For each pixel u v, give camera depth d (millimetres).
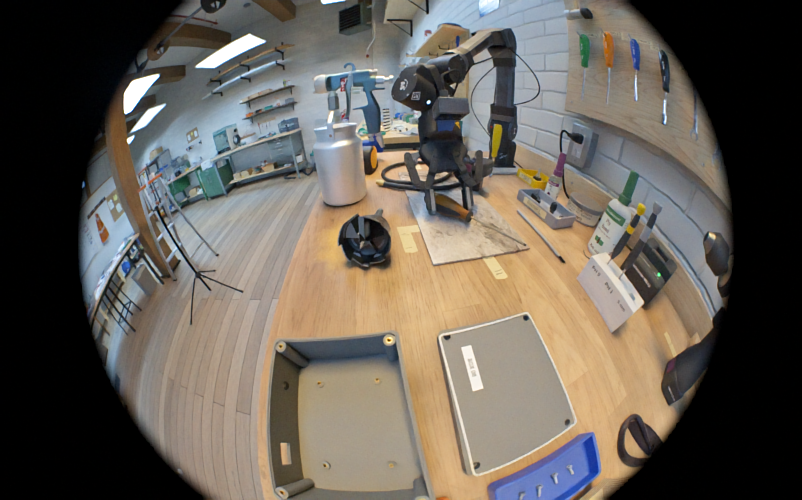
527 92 504
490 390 114
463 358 139
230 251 1606
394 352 133
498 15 402
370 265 245
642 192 212
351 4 1655
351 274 233
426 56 1383
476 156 293
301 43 2012
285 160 3462
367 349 143
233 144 2531
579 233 291
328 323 180
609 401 74
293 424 90
